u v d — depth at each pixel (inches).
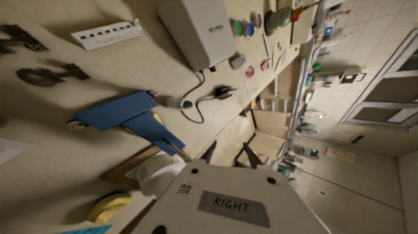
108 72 8.08
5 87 5.66
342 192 73.26
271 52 25.82
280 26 19.75
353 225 61.60
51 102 6.77
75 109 7.53
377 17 38.19
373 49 44.30
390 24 37.95
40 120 6.69
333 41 45.93
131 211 12.96
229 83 18.41
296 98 59.32
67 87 7.01
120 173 10.38
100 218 9.40
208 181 3.11
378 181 71.51
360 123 75.03
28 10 5.47
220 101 18.21
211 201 2.41
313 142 106.59
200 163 4.49
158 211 2.19
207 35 8.90
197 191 2.73
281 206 2.29
